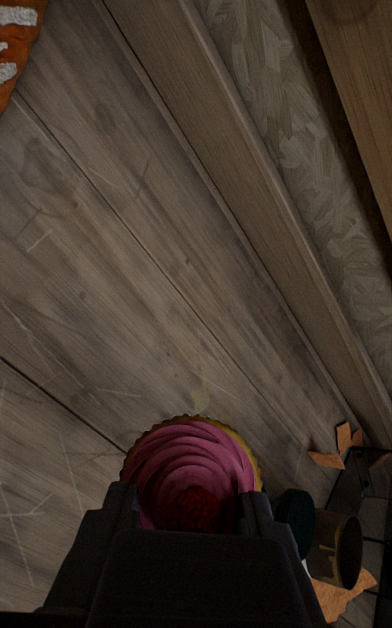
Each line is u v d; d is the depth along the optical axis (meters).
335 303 0.579
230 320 0.507
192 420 0.206
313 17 0.336
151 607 0.061
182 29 0.378
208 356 0.469
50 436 0.319
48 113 0.335
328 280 0.561
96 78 0.375
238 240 0.531
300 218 0.508
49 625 0.084
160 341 0.414
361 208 0.476
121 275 0.382
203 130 0.448
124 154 0.394
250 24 0.375
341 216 0.494
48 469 0.316
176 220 0.444
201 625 0.059
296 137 0.440
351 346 0.637
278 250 0.541
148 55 0.407
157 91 0.435
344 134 0.419
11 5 0.287
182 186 0.455
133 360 0.386
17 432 0.299
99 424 0.353
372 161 0.409
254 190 0.484
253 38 0.382
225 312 0.500
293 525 0.403
